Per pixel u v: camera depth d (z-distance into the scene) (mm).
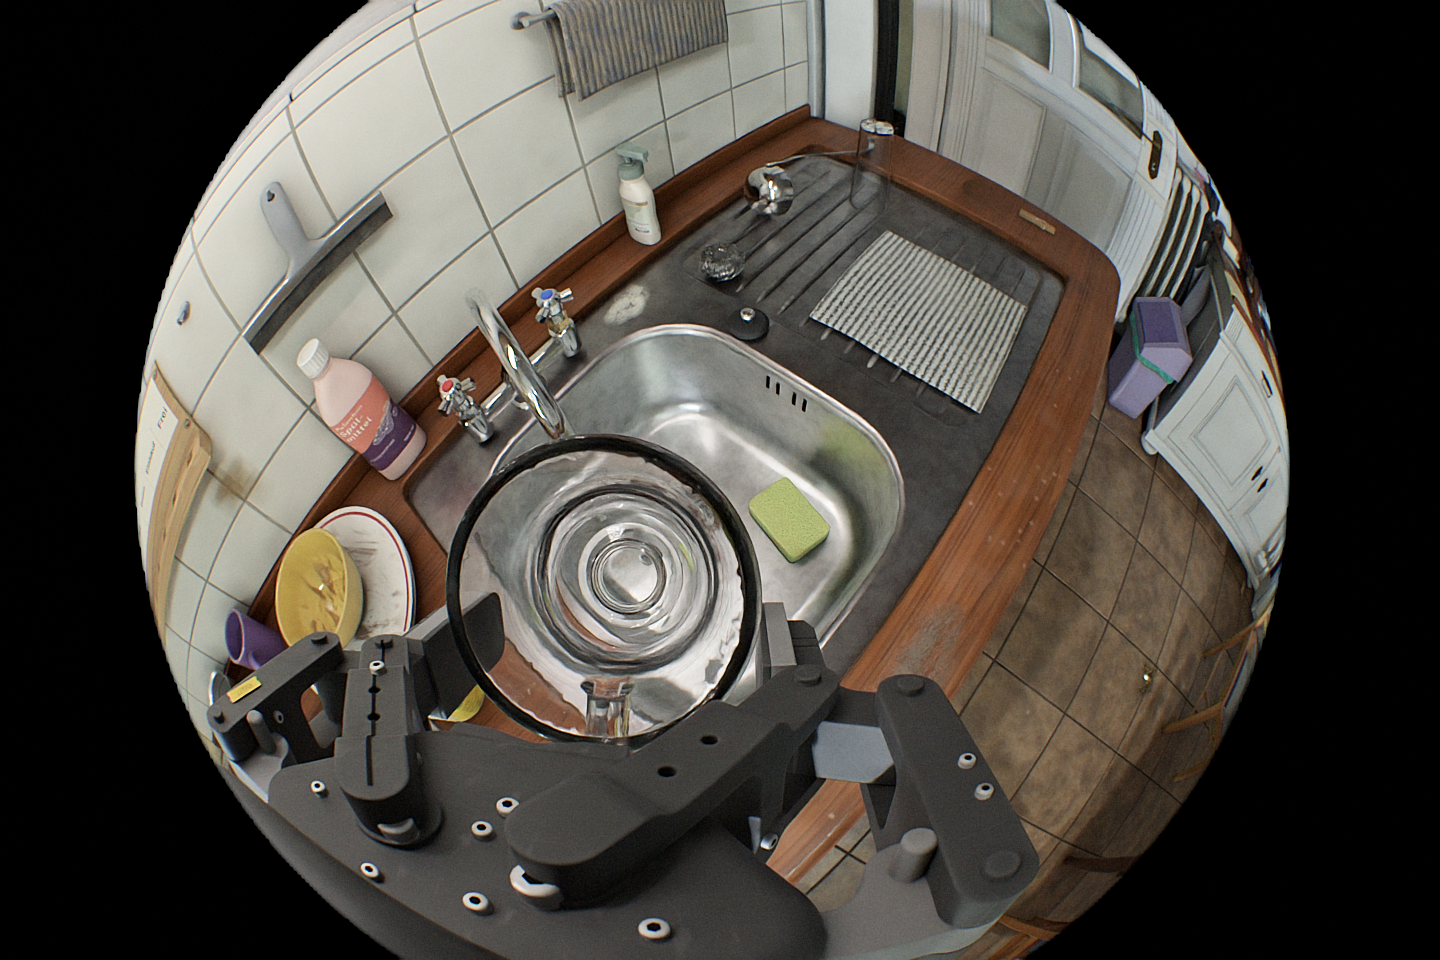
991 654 1256
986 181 763
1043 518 488
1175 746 920
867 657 450
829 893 1000
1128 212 922
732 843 53
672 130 664
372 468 589
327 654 85
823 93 853
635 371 699
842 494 692
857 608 486
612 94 541
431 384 607
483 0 296
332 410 442
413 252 479
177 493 275
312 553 482
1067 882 801
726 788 59
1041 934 402
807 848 373
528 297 660
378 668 74
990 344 608
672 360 705
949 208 743
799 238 724
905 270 675
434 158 421
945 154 1557
